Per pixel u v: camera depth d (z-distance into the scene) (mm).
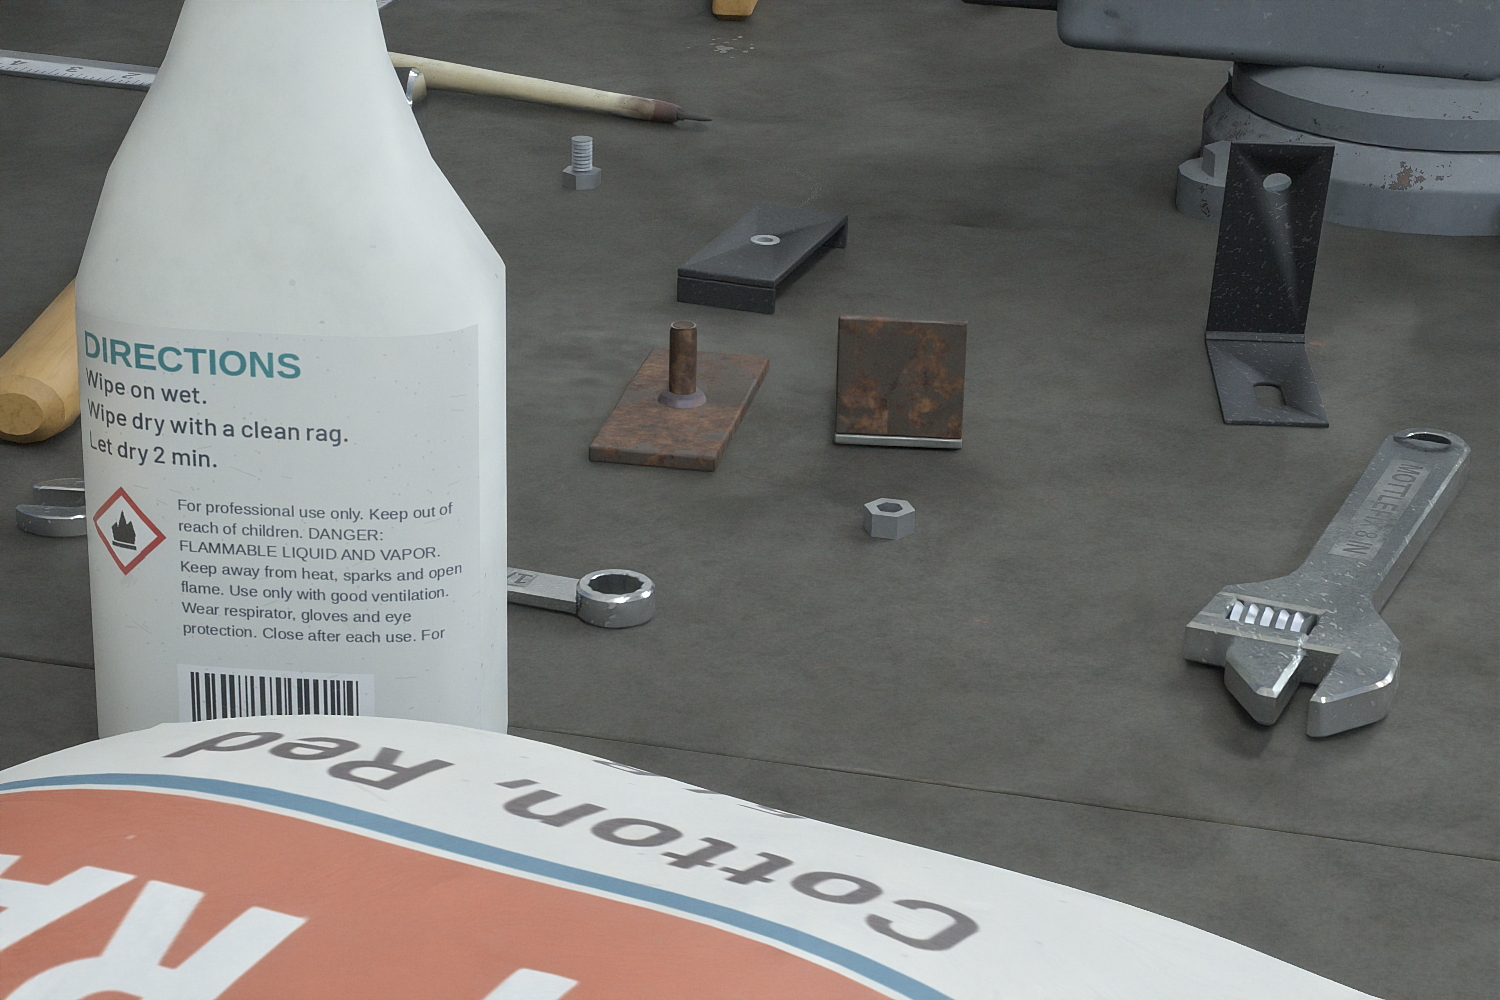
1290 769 830
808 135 1332
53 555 935
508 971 476
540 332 1112
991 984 504
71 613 899
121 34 1451
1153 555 952
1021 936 526
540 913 496
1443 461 992
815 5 1525
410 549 761
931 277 1174
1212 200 1236
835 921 509
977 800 811
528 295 1147
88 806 529
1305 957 746
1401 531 941
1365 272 1189
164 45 1436
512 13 1500
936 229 1224
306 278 738
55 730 835
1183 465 1016
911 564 942
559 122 1341
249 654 771
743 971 484
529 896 502
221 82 732
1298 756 837
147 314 744
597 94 1348
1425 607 923
